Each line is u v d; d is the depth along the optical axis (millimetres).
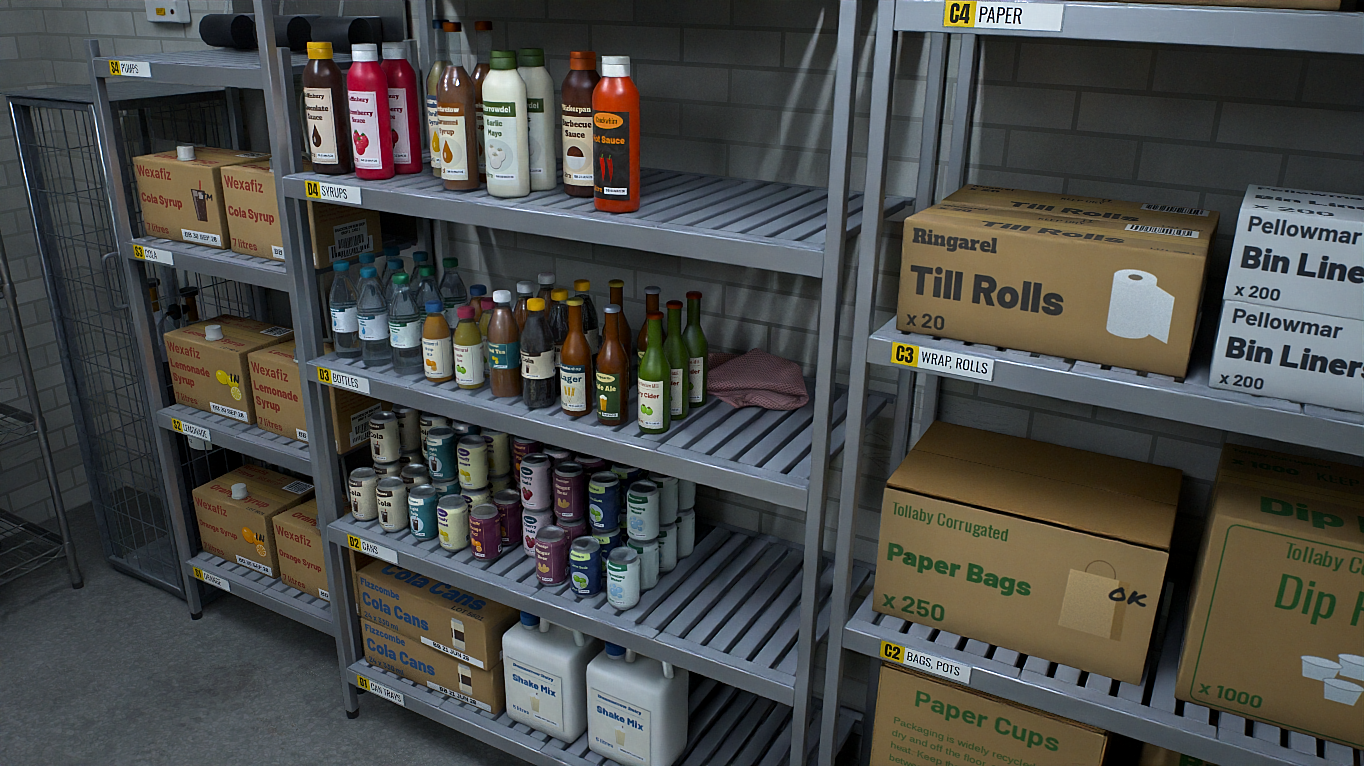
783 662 1901
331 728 2528
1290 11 1161
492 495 2342
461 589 2381
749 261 1606
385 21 2414
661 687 2091
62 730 2491
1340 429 1273
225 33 2491
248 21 2518
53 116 3219
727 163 2127
